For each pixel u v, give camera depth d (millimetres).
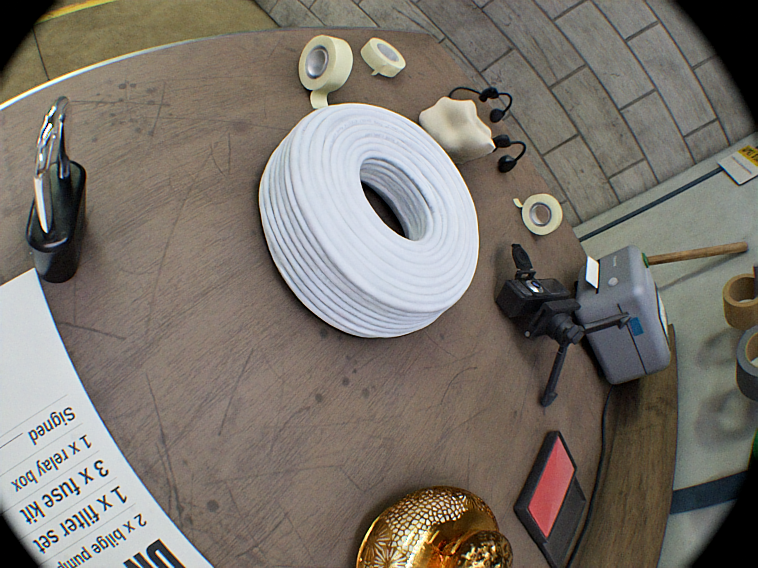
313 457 216
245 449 193
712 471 310
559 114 1336
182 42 255
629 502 375
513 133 1505
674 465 365
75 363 151
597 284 470
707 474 314
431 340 309
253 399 207
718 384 413
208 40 271
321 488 211
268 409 210
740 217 625
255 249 240
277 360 225
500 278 408
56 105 87
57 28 922
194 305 204
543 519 307
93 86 192
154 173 210
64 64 942
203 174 233
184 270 206
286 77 313
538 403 380
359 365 259
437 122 390
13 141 146
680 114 991
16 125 148
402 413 267
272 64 309
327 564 192
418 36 550
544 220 558
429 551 181
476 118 411
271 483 194
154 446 163
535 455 350
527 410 363
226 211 236
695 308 595
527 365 388
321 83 305
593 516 401
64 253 135
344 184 224
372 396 257
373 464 238
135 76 217
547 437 366
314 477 211
